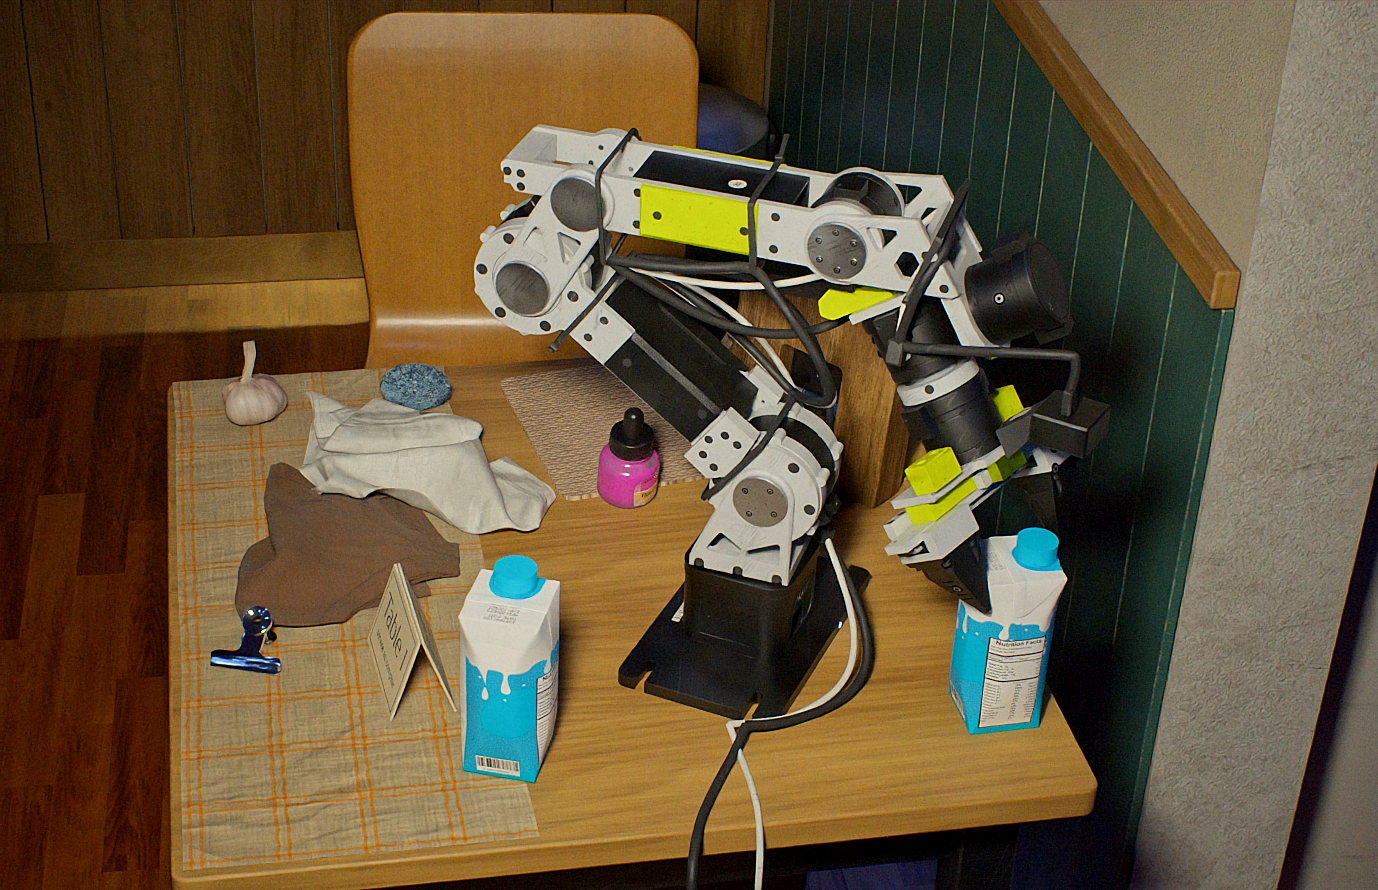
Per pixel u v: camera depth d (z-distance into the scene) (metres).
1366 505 1.964
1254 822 2.147
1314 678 2.061
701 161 1.607
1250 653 2.034
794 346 1.911
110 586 3.049
